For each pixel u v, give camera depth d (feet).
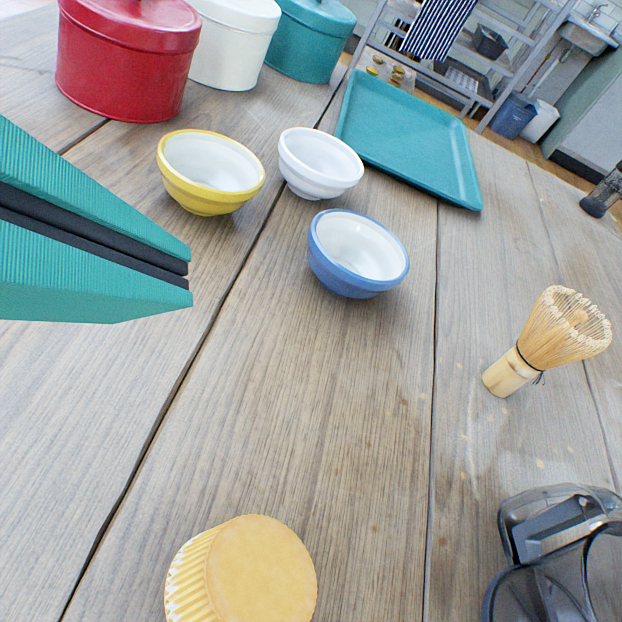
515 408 1.353
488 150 2.697
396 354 1.310
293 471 0.971
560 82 12.443
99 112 1.495
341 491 0.982
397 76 7.077
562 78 12.369
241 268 1.335
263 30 1.813
